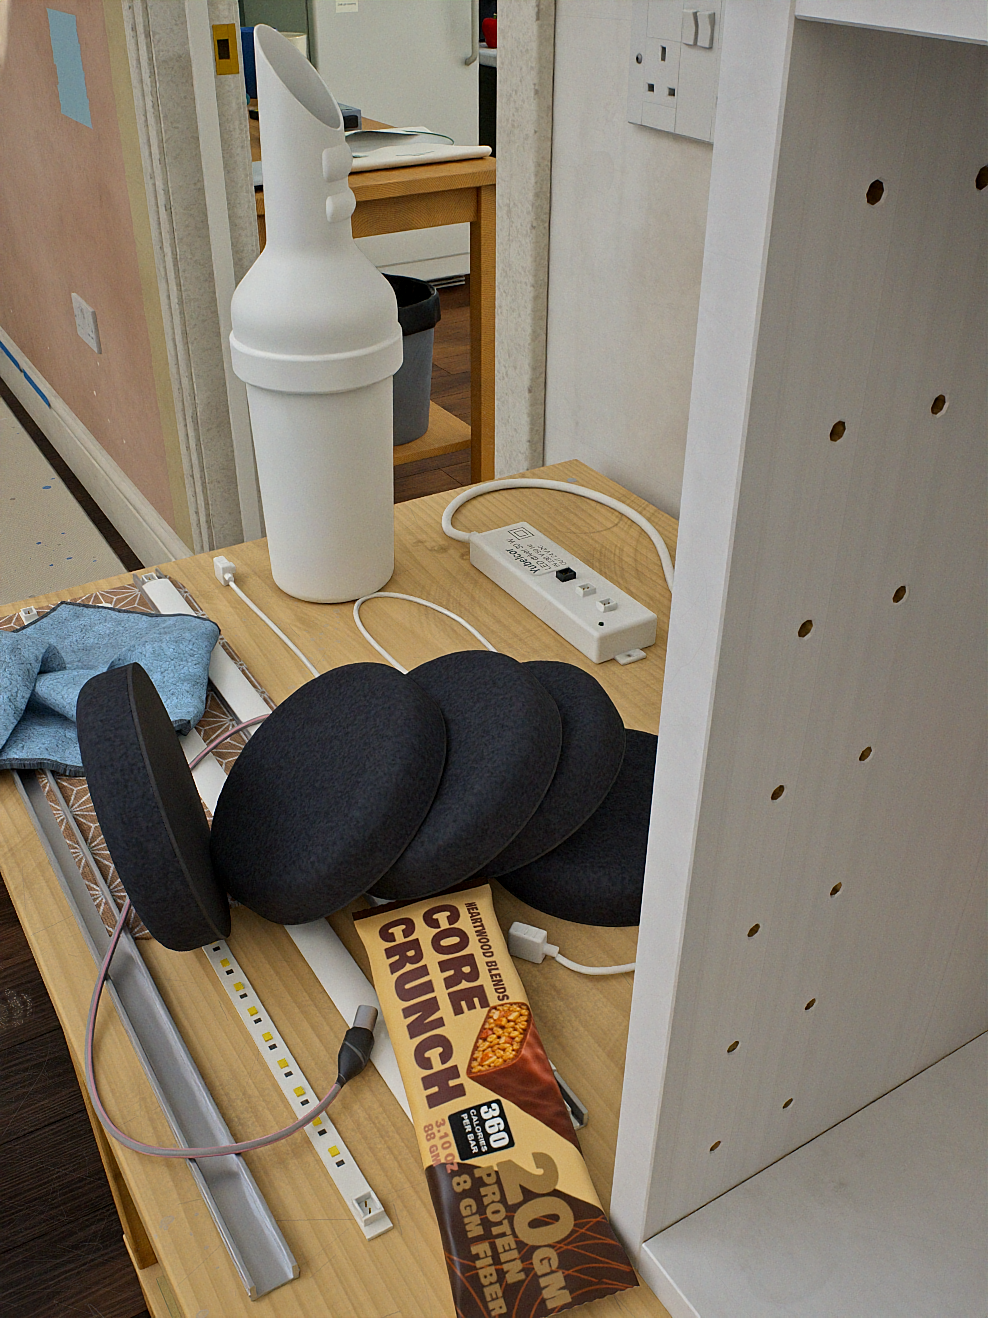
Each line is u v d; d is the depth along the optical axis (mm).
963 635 329
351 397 714
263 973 529
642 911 340
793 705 302
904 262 249
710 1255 401
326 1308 404
